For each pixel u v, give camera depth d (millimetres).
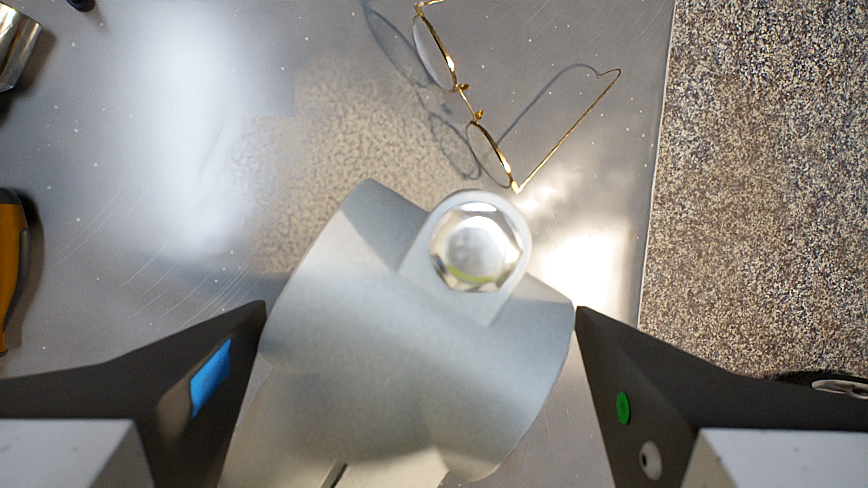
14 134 307
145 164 325
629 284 423
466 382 118
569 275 407
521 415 118
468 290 111
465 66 366
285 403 129
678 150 1019
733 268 1088
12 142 307
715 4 997
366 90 352
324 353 121
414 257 119
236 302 349
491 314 120
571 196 400
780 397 88
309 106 344
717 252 1073
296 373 129
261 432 132
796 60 1057
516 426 119
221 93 330
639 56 398
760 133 1060
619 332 118
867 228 1159
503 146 381
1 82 282
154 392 85
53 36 305
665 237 1038
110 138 319
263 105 337
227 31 327
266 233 348
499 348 119
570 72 386
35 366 325
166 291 337
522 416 118
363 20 346
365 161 358
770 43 1037
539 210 395
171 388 87
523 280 133
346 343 119
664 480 88
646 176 415
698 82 1010
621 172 407
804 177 1101
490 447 121
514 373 119
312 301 117
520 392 118
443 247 110
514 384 118
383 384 119
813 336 1163
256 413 137
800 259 1127
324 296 117
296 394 127
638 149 408
